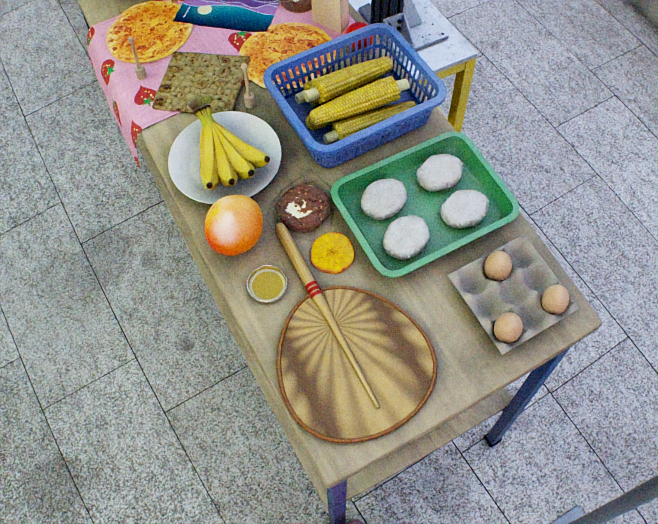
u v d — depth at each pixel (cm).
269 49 140.8
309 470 152.3
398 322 112.1
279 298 114.7
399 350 110.2
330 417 105.2
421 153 126.9
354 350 110.3
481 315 112.0
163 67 139.3
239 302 114.9
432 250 119.4
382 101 126.3
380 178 125.8
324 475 101.9
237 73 137.0
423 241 117.5
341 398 106.7
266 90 136.3
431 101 124.2
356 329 111.9
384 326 112.0
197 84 135.4
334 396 106.8
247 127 130.0
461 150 128.5
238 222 111.7
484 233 117.8
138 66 135.0
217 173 120.9
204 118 125.3
